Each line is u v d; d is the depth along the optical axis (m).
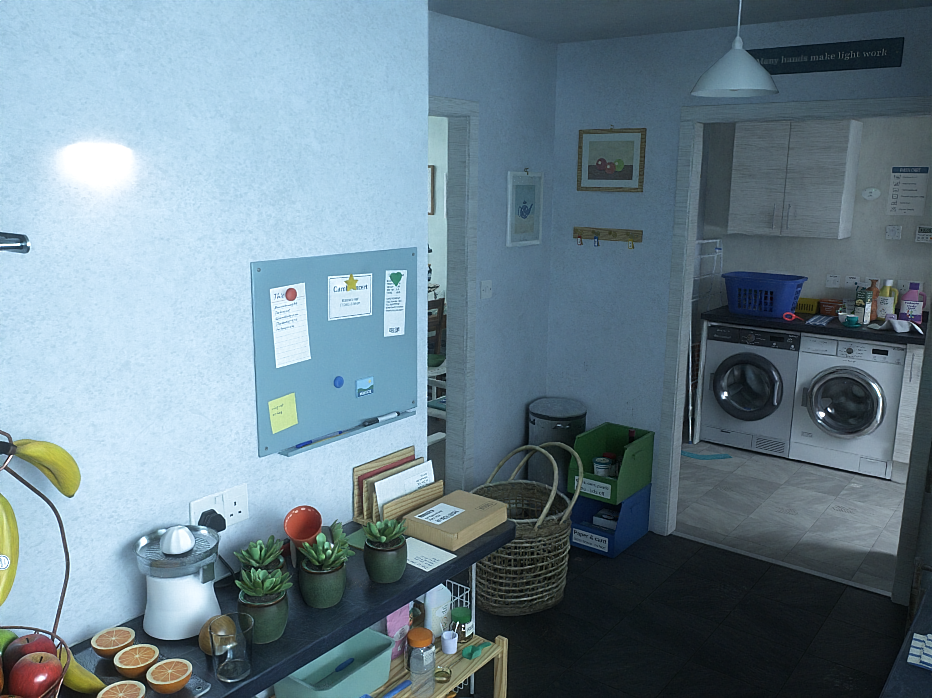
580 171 4.092
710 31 3.611
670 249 3.886
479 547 1.966
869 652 3.134
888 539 4.126
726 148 5.727
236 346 1.742
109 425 1.535
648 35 3.786
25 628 1.374
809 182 5.131
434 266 6.743
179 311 1.621
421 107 2.103
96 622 1.569
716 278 5.918
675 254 3.860
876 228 5.227
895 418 4.829
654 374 4.040
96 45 1.418
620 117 3.935
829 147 5.028
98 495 1.537
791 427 5.228
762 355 5.252
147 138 1.517
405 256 2.121
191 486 1.700
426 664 2.021
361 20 1.898
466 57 3.526
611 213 4.044
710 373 5.454
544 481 4.144
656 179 3.873
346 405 2.022
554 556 3.602
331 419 1.987
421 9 2.053
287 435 1.881
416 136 2.103
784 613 3.408
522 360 4.218
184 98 1.566
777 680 2.951
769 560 3.875
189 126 1.582
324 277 1.906
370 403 2.091
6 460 1.256
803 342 5.079
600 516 4.143
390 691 1.890
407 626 2.127
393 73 2.005
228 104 1.645
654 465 4.120
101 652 1.452
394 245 2.093
